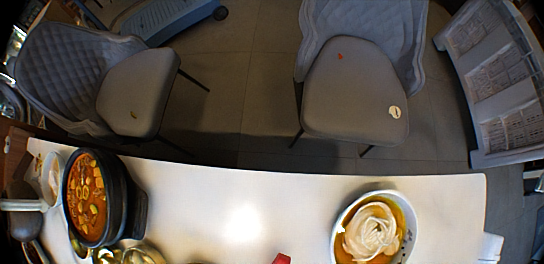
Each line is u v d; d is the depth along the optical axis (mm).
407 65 538
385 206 218
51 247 200
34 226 168
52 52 316
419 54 493
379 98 560
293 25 1175
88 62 503
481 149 825
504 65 552
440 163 968
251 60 1111
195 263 208
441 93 1076
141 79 583
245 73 1091
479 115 825
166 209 238
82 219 168
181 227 233
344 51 597
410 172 961
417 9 425
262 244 230
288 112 1037
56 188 217
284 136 1009
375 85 570
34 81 267
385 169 967
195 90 1072
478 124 843
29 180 235
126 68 599
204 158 986
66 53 382
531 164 924
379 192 206
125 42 548
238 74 1090
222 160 984
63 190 168
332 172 968
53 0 651
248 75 1088
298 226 235
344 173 966
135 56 613
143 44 620
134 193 218
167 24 986
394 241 209
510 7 438
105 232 158
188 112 1042
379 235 208
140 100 565
